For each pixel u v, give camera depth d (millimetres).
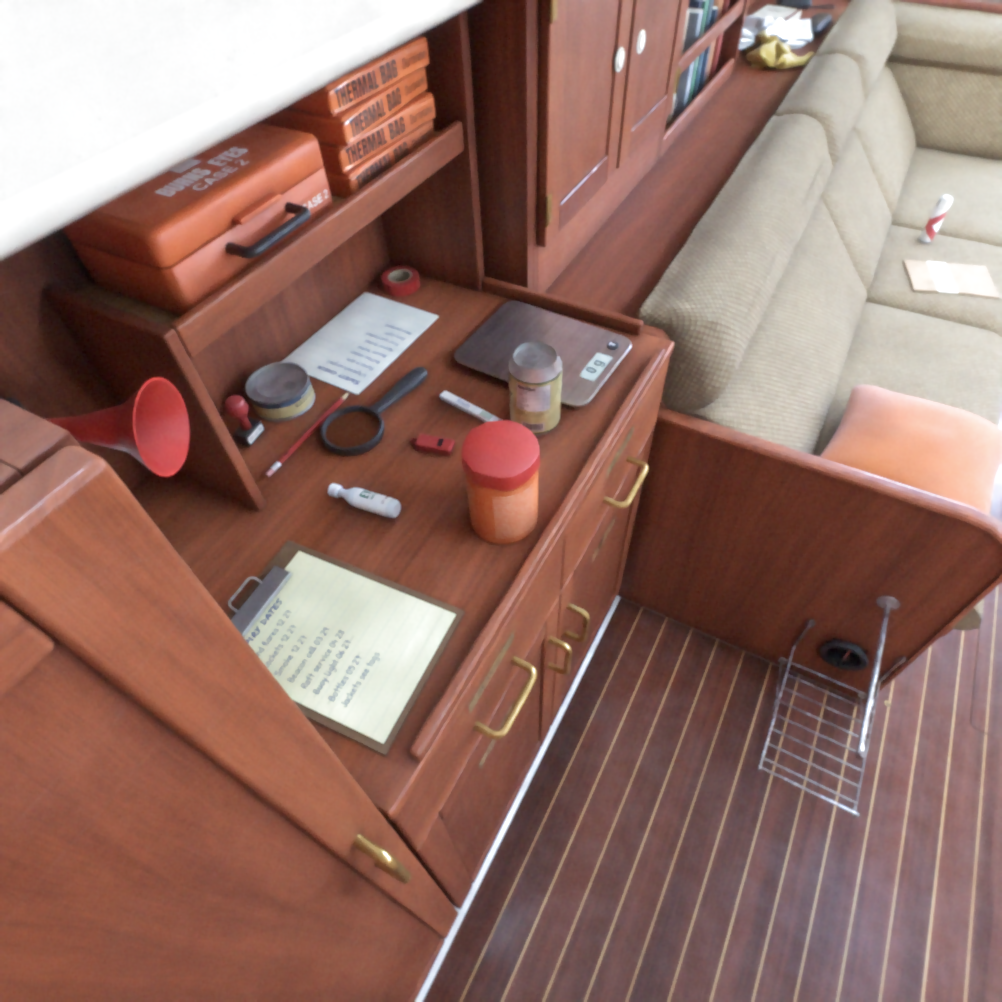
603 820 1275
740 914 1169
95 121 257
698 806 1285
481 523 712
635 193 1333
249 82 314
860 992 1093
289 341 956
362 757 587
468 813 896
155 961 320
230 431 863
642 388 865
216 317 613
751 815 1272
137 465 798
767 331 1244
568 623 1033
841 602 1214
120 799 255
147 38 259
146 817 273
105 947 280
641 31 1034
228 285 619
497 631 648
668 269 1080
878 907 1169
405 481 797
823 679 1420
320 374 930
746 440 1054
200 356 823
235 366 881
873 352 1511
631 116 1134
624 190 1296
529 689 738
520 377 759
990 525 940
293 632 665
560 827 1269
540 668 988
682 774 1325
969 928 1145
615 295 1104
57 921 248
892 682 1435
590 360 906
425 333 987
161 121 282
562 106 886
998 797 1279
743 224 1145
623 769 1335
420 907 809
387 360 946
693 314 985
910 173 2070
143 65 263
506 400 885
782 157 1307
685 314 985
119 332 607
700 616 1481
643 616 1557
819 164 1385
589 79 942
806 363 1318
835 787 1300
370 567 718
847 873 1205
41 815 222
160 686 243
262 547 740
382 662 641
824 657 1334
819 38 1903
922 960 1118
